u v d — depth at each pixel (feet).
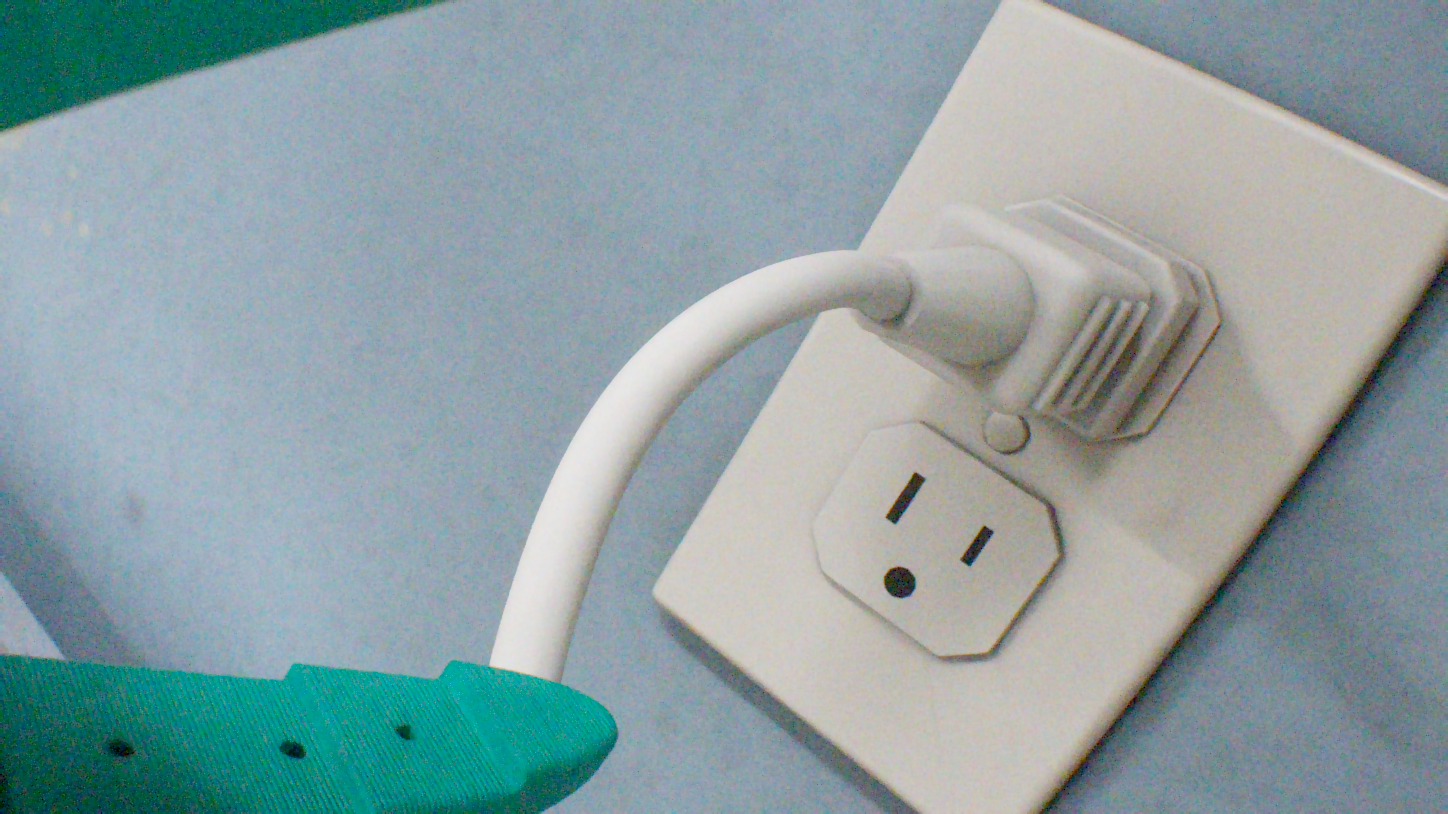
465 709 0.300
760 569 0.706
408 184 0.907
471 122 0.875
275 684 0.291
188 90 1.068
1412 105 0.539
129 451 1.094
